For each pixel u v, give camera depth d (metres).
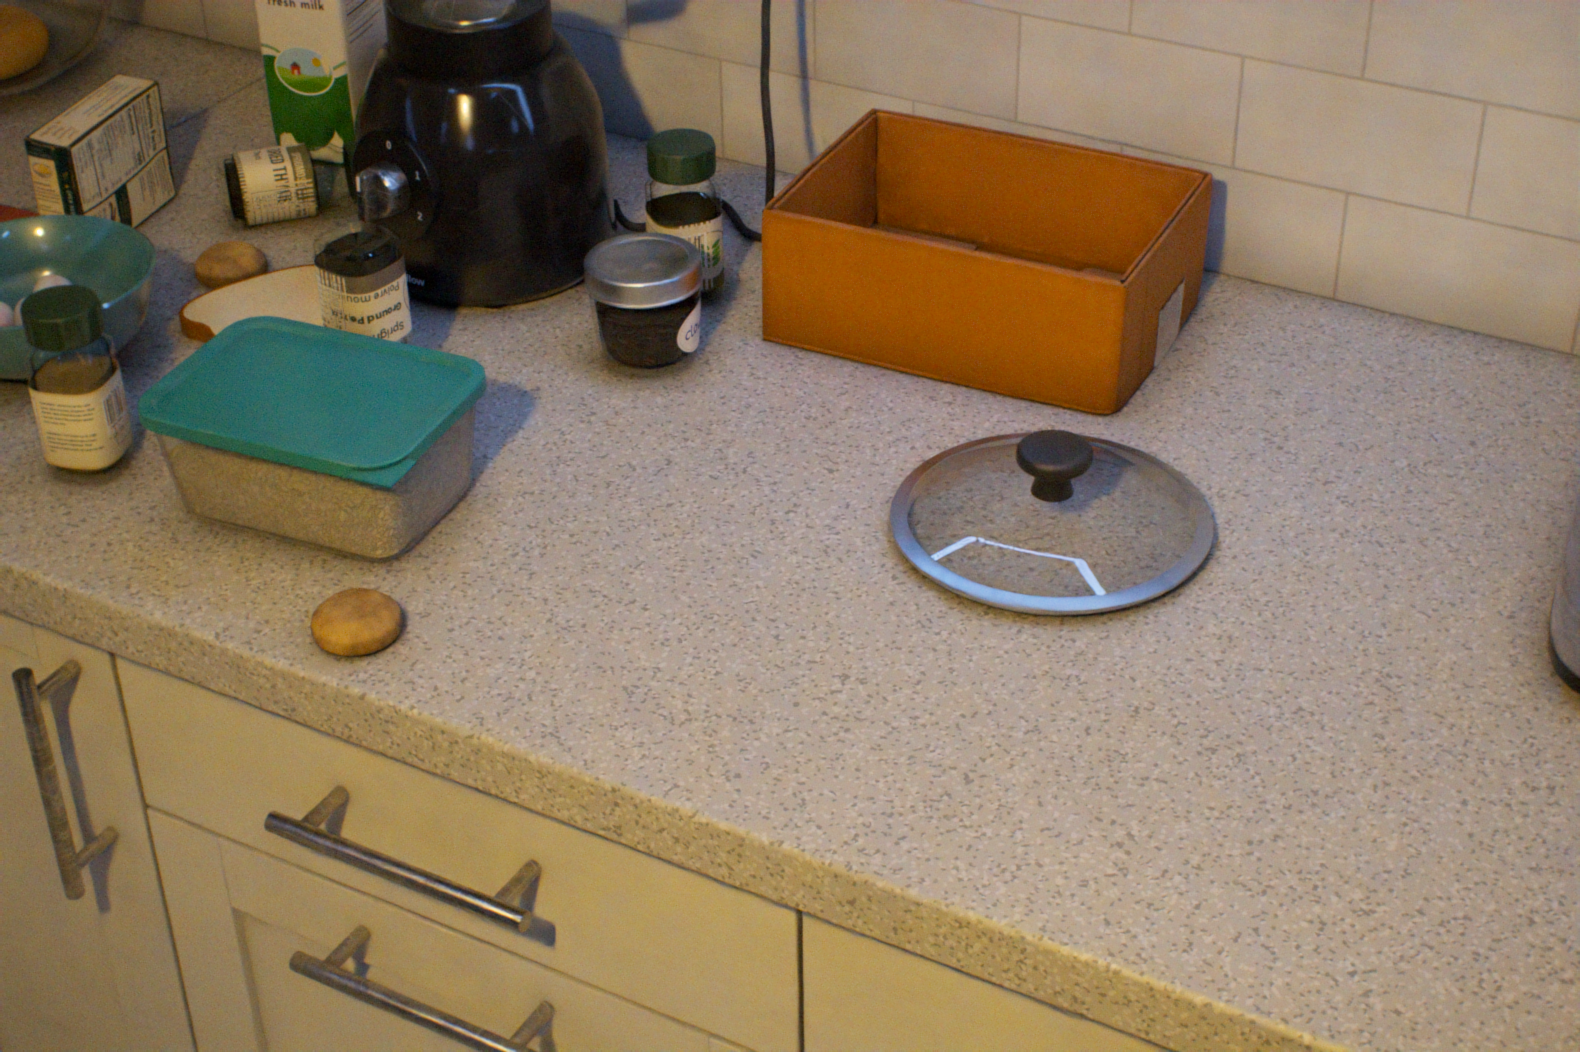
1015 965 1.082
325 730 1.251
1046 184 1.552
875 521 1.345
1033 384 1.440
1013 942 1.076
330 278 1.398
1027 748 1.178
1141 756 1.172
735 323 1.534
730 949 1.233
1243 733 1.185
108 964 1.572
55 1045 1.665
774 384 1.470
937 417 1.436
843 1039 1.225
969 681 1.223
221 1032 1.529
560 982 1.321
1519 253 1.469
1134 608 1.273
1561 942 1.061
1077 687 1.217
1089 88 1.559
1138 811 1.138
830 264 1.461
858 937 1.180
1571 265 1.457
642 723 1.198
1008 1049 1.166
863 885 1.106
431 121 1.488
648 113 1.748
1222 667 1.230
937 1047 1.192
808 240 1.459
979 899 1.089
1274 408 1.439
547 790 1.185
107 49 1.918
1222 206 1.554
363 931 1.385
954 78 1.605
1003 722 1.195
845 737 1.187
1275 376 1.470
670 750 1.180
